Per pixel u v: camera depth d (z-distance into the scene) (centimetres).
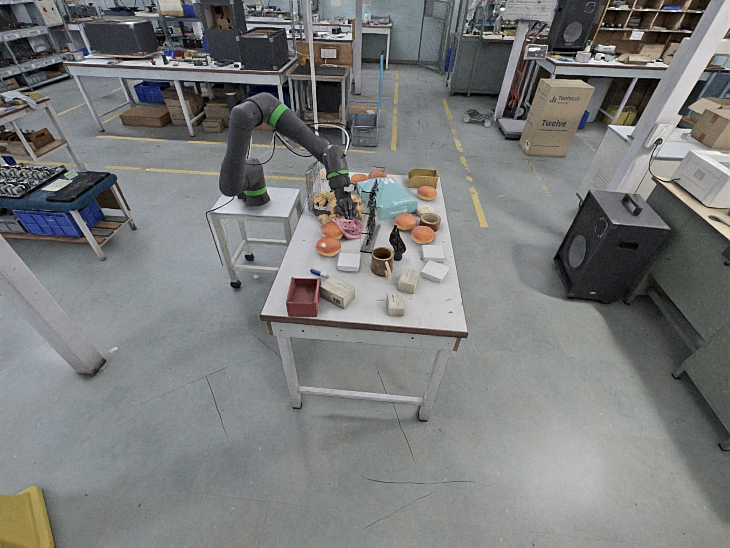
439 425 171.8
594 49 475.3
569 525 141.9
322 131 472.2
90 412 173.1
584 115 490.0
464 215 318.7
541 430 171.0
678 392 188.1
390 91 631.1
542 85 393.9
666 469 158.7
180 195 335.2
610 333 217.9
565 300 239.0
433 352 204.4
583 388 188.7
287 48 422.5
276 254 270.2
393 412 176.3
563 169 397.3
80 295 233.0
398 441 165.6
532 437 168.3
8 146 306.4
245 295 236.2
